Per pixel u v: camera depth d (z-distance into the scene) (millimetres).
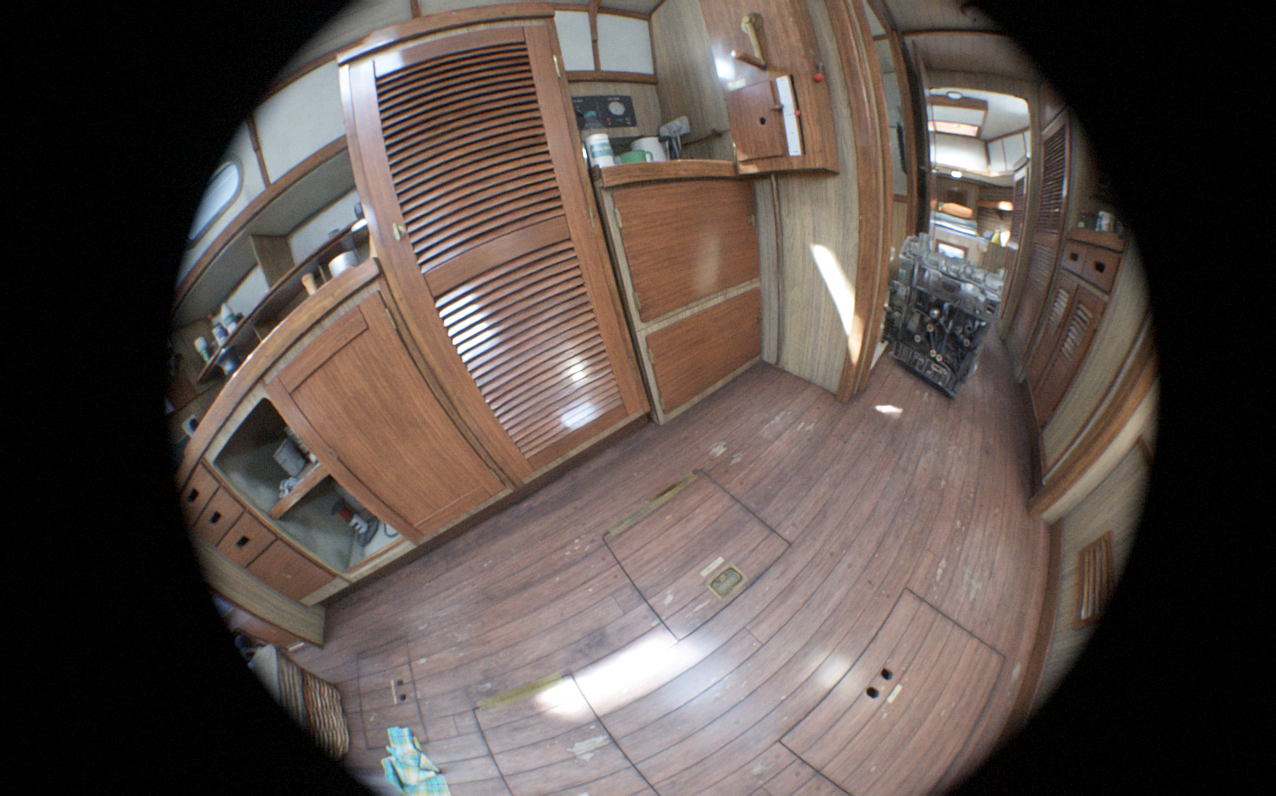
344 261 415
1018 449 462
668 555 652
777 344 1135
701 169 657
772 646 402
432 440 551
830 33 220
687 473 864
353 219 527
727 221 815
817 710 240
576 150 476
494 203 432
